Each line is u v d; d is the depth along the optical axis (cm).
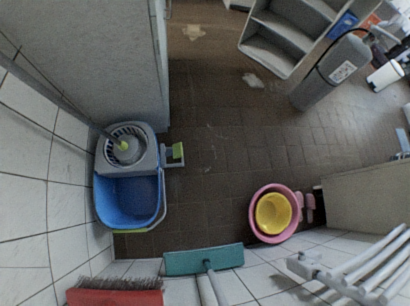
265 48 110.8
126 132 69.9
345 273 33.0
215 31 117.8
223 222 82.0
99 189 58.8
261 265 54.1
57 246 35.1
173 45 108.0
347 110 115.4
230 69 107.1
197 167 87.4
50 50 26.8
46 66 30.8
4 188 21.6
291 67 108.9
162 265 64.7
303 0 55.4
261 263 56.0
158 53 36.4
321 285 32.1
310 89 85.9
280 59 109.6
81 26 24.0
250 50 107.7
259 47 110.1
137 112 65.2
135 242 75.0
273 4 86.0
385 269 18.4
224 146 91.9
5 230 20.2
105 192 63.5
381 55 131.8
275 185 76.9
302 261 36.0
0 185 20.7
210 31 117.0
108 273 54.7
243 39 106.6
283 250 63.9
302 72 117.8
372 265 22.2
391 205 41.8
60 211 39.5
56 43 25.7
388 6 92.9
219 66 106.6
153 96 55.8
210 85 101.3
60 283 31.8
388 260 28.6
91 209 58.2
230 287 42.6
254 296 35.8
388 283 20.7
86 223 53.1
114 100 54.0
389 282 20.8
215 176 87.3
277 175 91.4
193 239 78.5
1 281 15.7
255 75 108.5
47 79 34.0
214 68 105.6
